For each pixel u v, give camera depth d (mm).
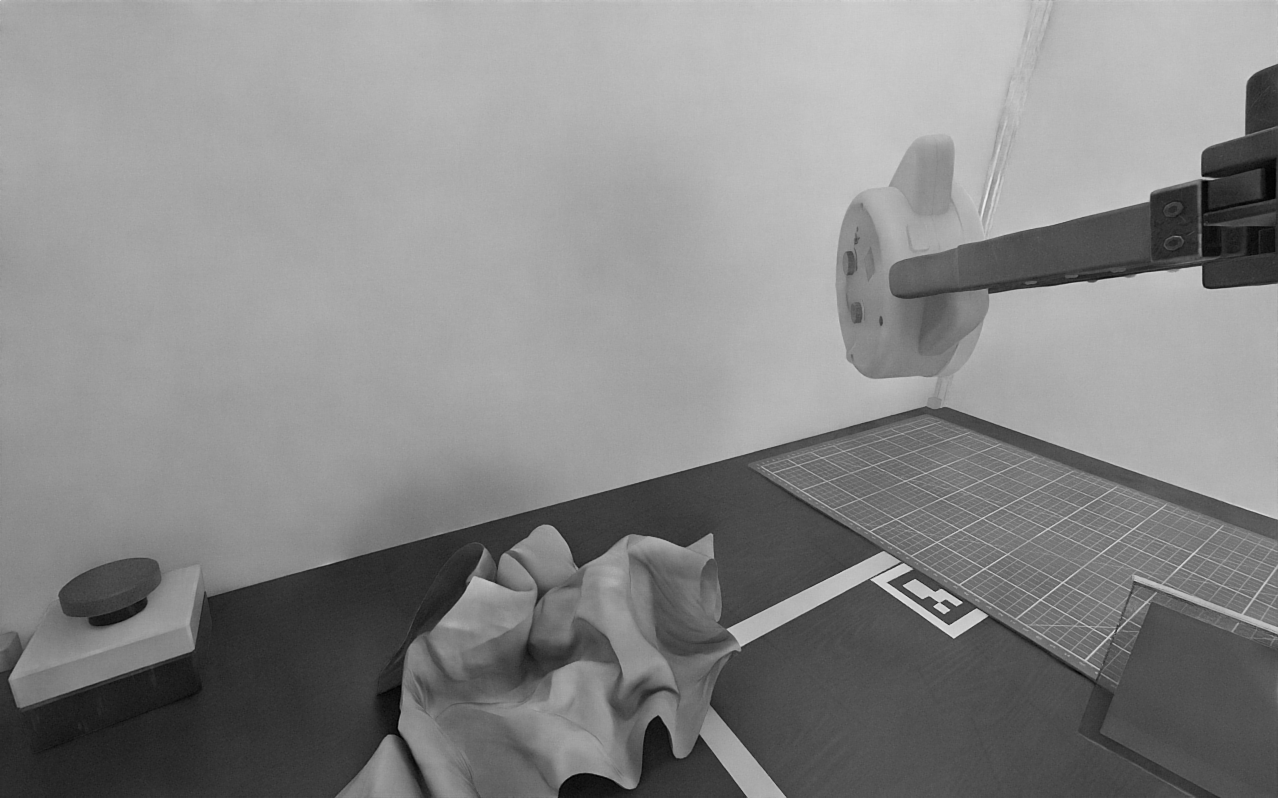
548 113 478
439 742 296
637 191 551
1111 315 818
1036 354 903
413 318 464
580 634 367
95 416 371
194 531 421
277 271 401
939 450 827
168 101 347
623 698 337
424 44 412
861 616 473
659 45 519
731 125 593
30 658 319
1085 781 352
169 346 381
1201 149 728
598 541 547
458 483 532
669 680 358
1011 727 382
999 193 919
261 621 419
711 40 549
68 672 321
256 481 434
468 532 544
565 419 581
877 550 569
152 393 383
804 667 415
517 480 569
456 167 449
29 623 386
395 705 359
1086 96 816
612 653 353
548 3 453
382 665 388
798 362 776
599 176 523
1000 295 938
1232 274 149
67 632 336
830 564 540
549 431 574
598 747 305
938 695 401
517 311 516
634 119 526
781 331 736
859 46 666
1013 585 527
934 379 1021
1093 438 853
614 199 539
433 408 497
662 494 645
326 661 388
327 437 453
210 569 434
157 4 335
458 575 407
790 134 644
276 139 380
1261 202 144
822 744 356
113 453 382
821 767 342
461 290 480
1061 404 882
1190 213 157
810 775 336
